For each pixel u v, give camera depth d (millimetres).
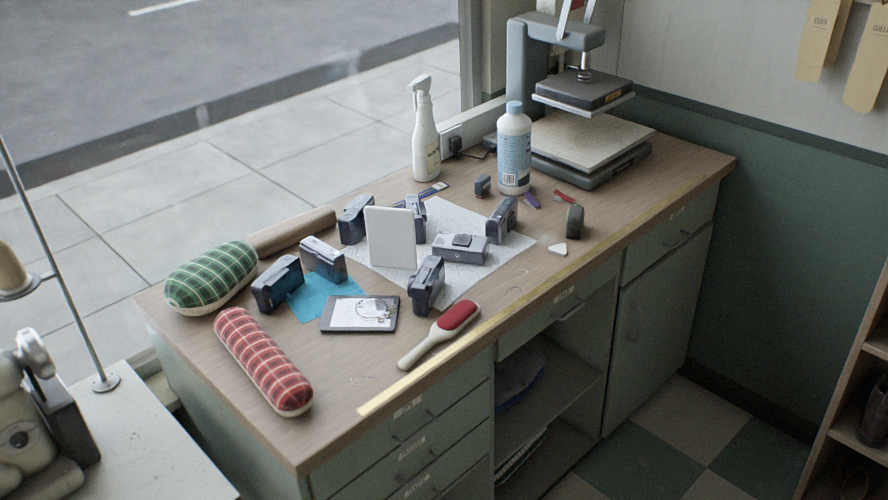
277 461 1265
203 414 1561
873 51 1612
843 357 2036
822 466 2037
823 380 2117
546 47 1997
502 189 1861
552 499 2132
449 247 1603
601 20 2150
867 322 1609
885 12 1561
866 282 1892
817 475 2038
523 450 2102
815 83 1770
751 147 1968
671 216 1884
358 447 1303
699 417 2373
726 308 2266
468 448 1603
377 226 1552
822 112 1788
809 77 1715
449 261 1627
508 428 1853
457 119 2049
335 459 1269
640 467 2215
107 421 1449
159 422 1441
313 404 1277
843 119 1758
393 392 1292
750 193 2031
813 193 1894
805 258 1992
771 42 1806
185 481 1318
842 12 1629
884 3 1511
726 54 1907
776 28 1782
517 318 1482
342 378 1328
